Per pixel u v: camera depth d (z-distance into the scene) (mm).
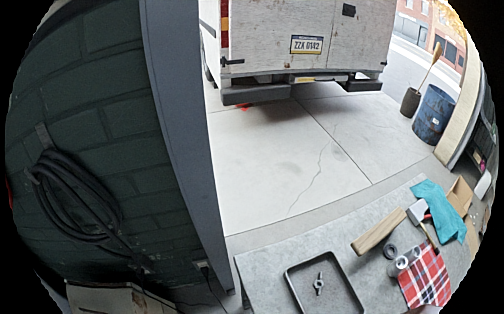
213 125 2016
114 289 447
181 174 281
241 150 1758
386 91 3009
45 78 179
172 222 496
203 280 914
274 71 1684
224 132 1936
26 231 310
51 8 98
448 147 1566
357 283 296
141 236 499
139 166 353
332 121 2149
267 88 1714
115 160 325
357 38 1622
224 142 1829
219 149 1759
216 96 2472
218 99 2415
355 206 1347
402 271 292
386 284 283
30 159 232
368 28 1570
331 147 1823
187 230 546
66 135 252
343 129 2047
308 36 1493
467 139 1286
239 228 1228
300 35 1470
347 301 268
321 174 1576
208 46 1896
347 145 1854
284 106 2333
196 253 623
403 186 468
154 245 549
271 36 1418
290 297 289
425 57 9984
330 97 2586
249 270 327
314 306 269
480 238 775
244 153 1731
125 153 325
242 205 1356
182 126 233
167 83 194
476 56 718
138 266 476
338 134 1977
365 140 1925
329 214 1305
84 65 205
